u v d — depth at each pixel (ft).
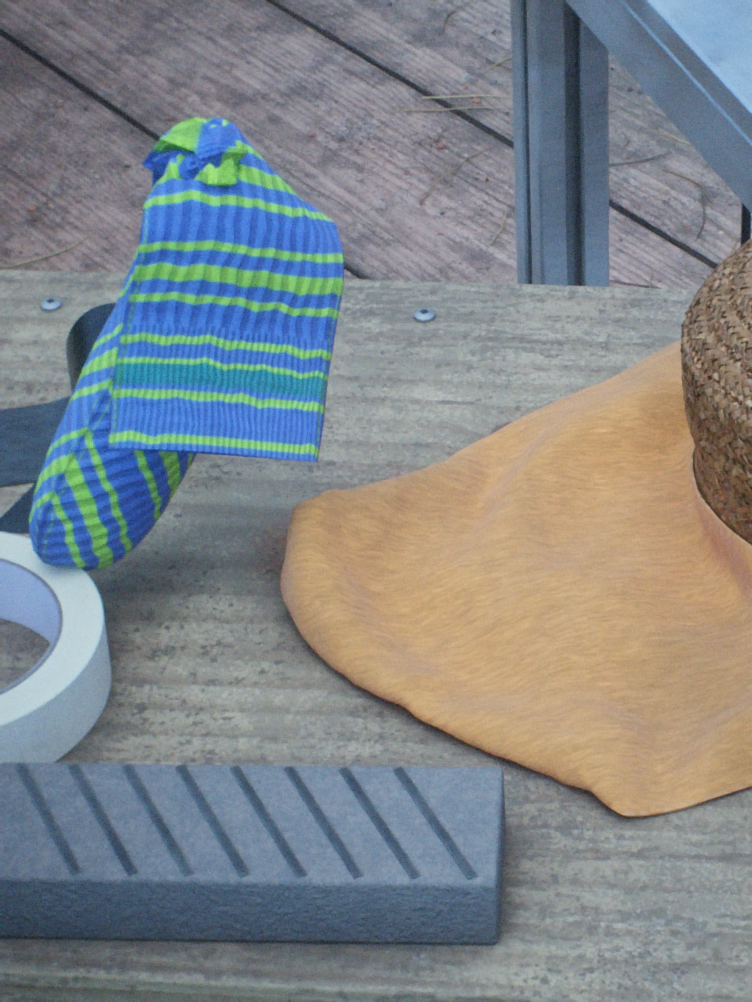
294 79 8.888
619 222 8.212
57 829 2.747
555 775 2.918
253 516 3.281
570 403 3.390
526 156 5.154
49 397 3.469
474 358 3.534
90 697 2.973
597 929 2.762
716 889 2.806
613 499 3.272
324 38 9.100
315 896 2.707
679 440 3.355
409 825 2.757
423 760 2.954
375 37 9.104
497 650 3.052
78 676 2.937
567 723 2.939
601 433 3.313
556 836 2.865
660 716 3.000
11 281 3.675
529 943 2.747
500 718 2.958
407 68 8.940
